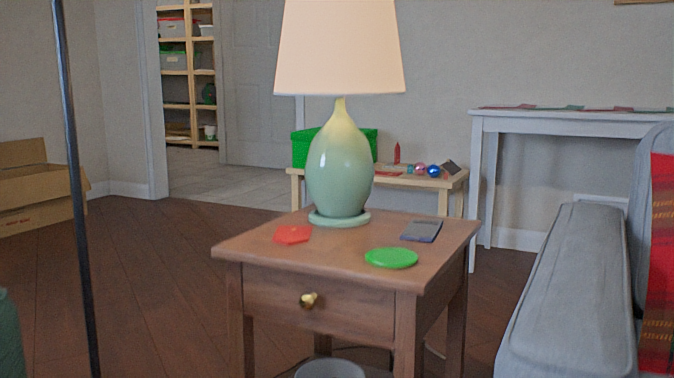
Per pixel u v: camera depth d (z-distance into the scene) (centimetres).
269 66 508.1
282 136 517.3
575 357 62.6
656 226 99.9
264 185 452.7
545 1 263.2
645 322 97.5
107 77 401.3
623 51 252.7
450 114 294.1
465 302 132.6
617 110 228.1
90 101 398.9
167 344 190.7
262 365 177.1
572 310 72.9
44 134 368.9
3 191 308.2
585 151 268.0
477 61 282.6
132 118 398.0
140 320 209.0
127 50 387.6
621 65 254.2
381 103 310.4
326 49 110.9
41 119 365.9
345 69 110.9
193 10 642.7
